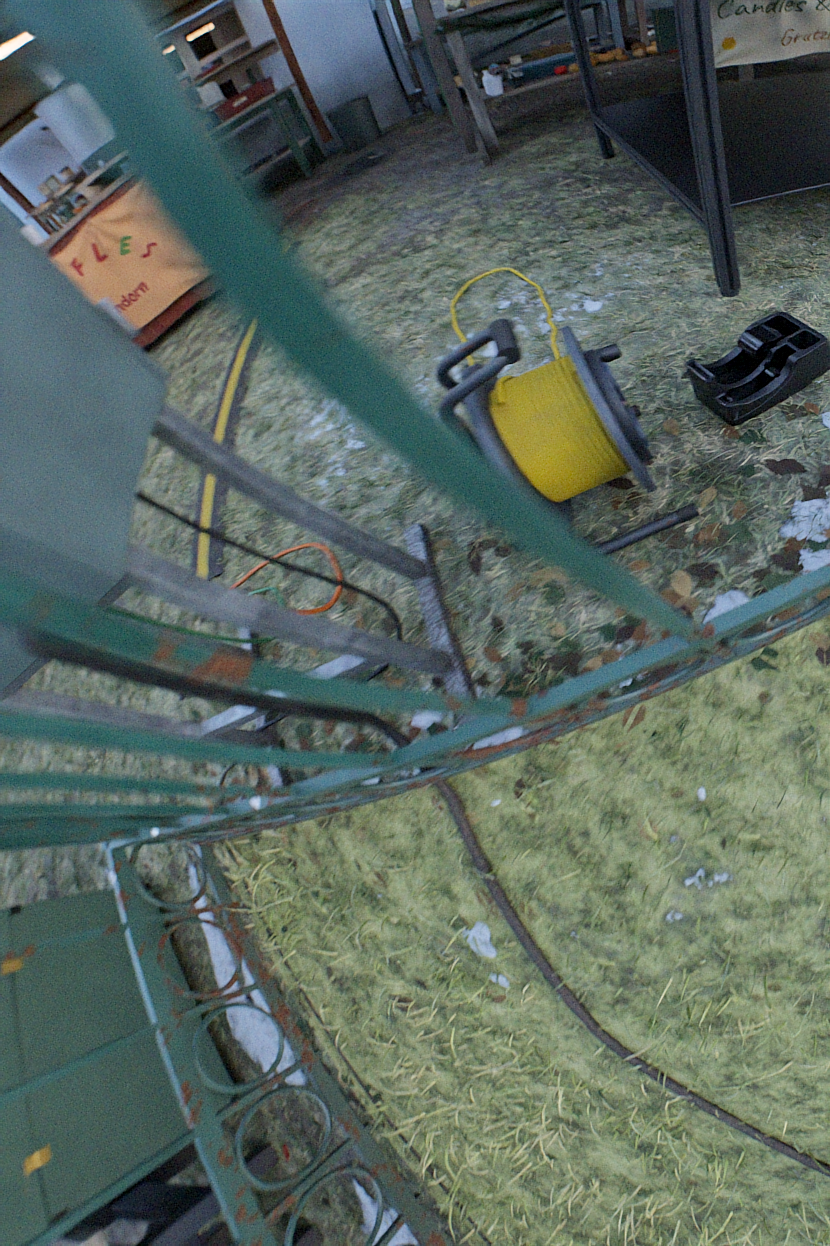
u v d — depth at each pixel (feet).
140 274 2.721
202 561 2.175
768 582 2.430
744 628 1.652
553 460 1.894
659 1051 0.994
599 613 2.320
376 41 5.924
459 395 1.543
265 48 3.767
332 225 4.903
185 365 3.451
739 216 4.252
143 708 1.421
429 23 3.557
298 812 1.206
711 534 2.558
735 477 2.735
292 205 5.854
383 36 6.014
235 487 1.163
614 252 3.943
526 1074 0.727
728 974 1.354
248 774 1.479
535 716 1.341
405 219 4.660
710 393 2.780
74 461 0.387
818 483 2.750
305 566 2.314
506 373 3.168
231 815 0.814
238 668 0.423
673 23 4.978
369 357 0.291
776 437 2.906
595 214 4.345
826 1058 1.041
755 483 2.741
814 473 2.783
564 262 3.870
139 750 0.306
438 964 1.073
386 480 2.680
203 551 2.218
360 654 1.459
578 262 3.875
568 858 1.584
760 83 4.879
